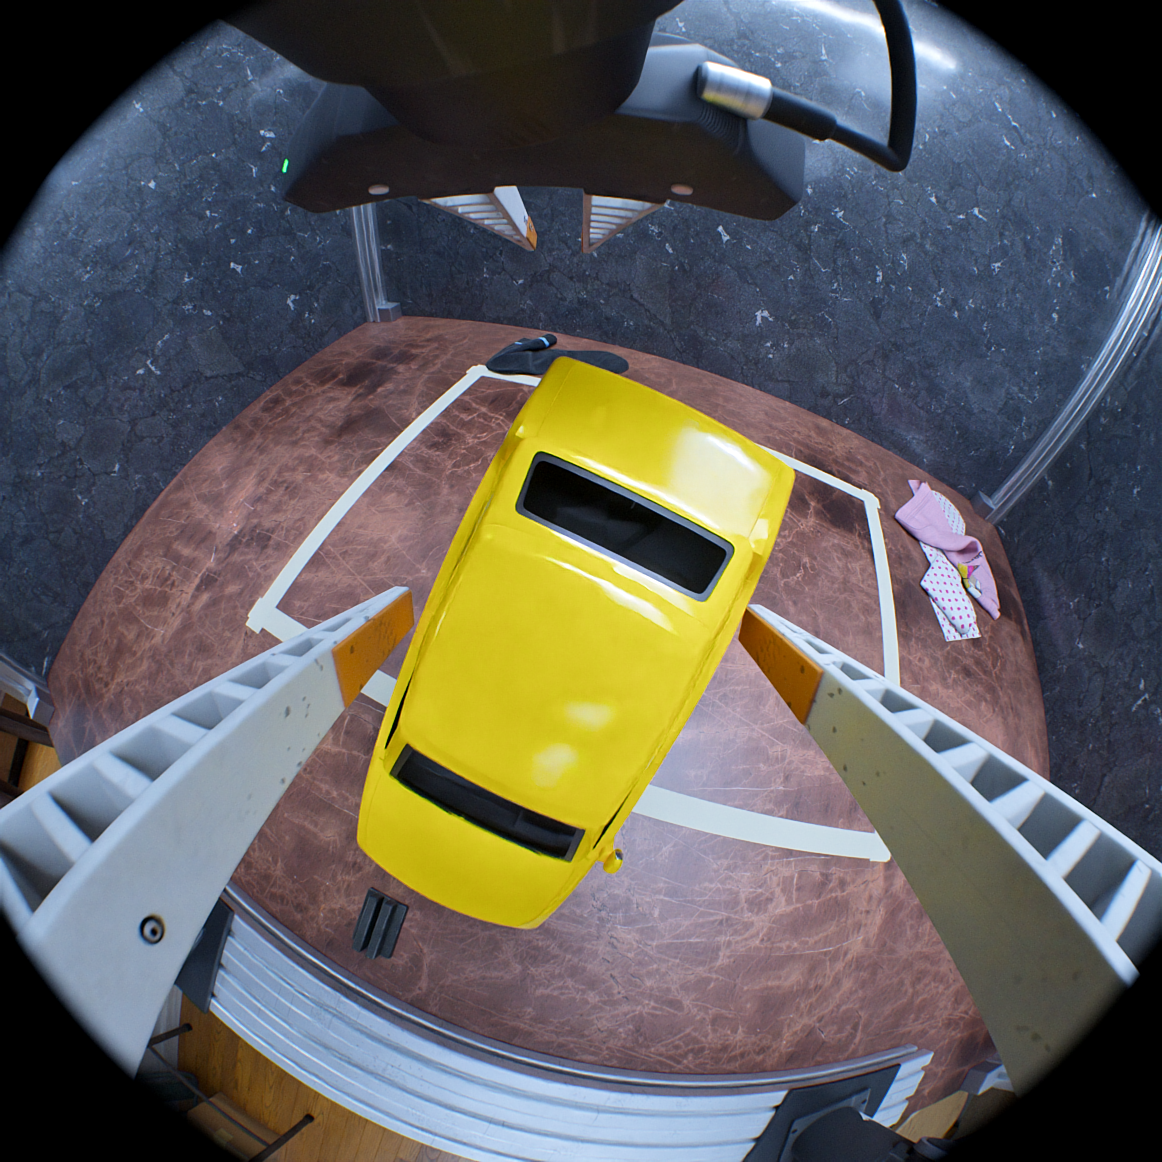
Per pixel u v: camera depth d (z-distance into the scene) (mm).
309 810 226
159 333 260
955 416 468
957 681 339
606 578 72
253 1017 86
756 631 91
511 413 497
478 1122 78
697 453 85
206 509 368
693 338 587
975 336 346
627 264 513
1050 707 306
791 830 255
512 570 71
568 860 91
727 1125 76
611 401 85
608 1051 148
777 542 419
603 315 604
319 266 483
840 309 443
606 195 86
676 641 71
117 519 301
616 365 595
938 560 423
